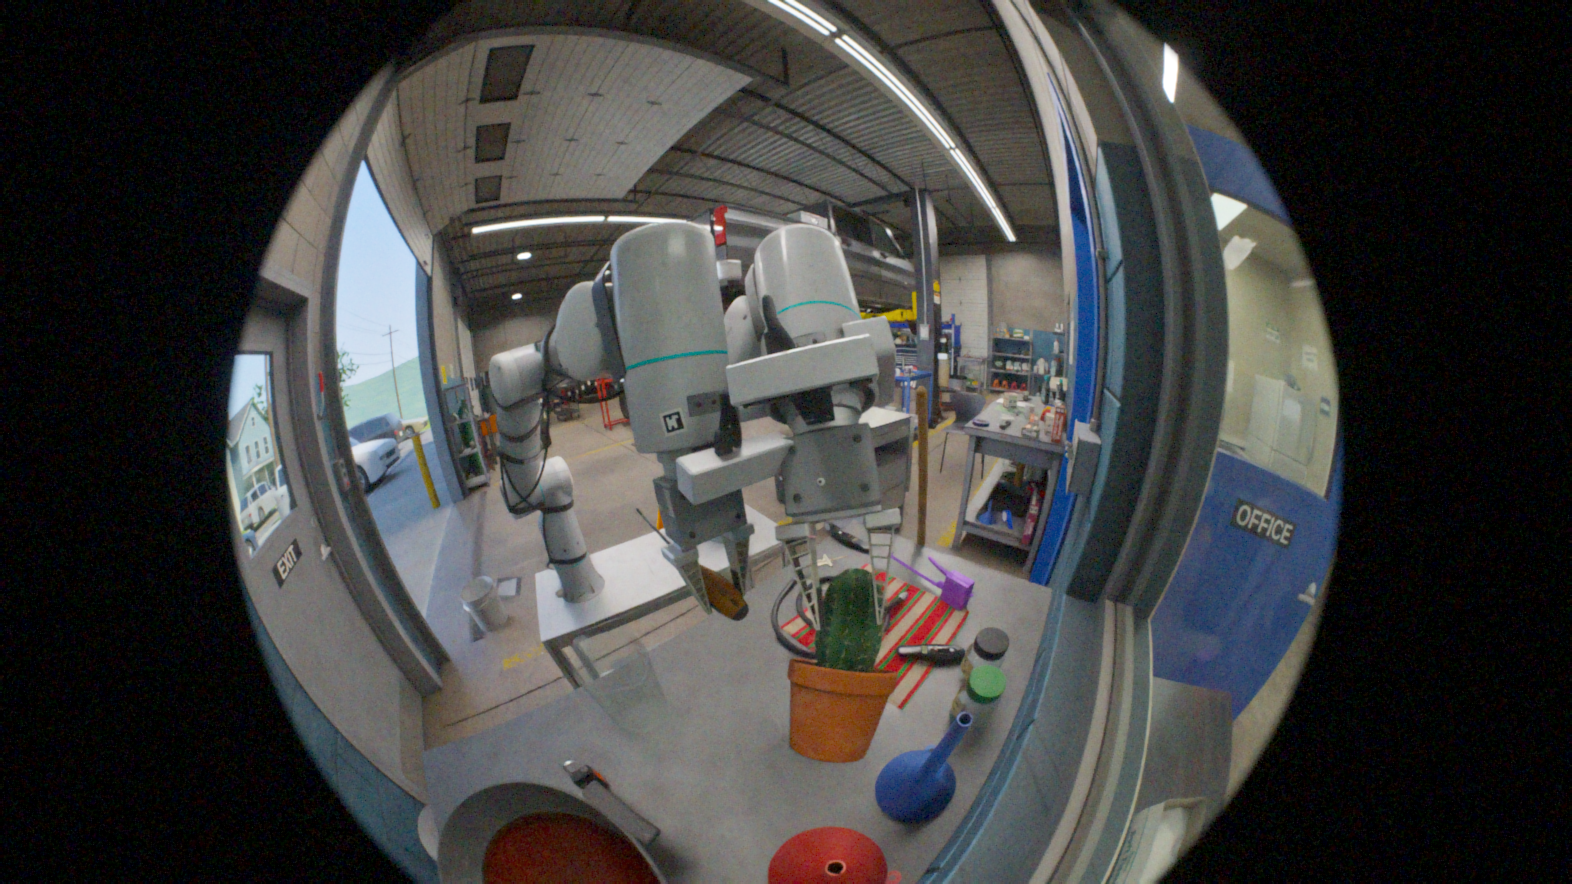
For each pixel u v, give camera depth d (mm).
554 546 810
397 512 2876
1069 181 699
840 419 255
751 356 350
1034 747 228
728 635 614
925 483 762
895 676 222
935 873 150
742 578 355
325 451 481
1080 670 299
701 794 311
